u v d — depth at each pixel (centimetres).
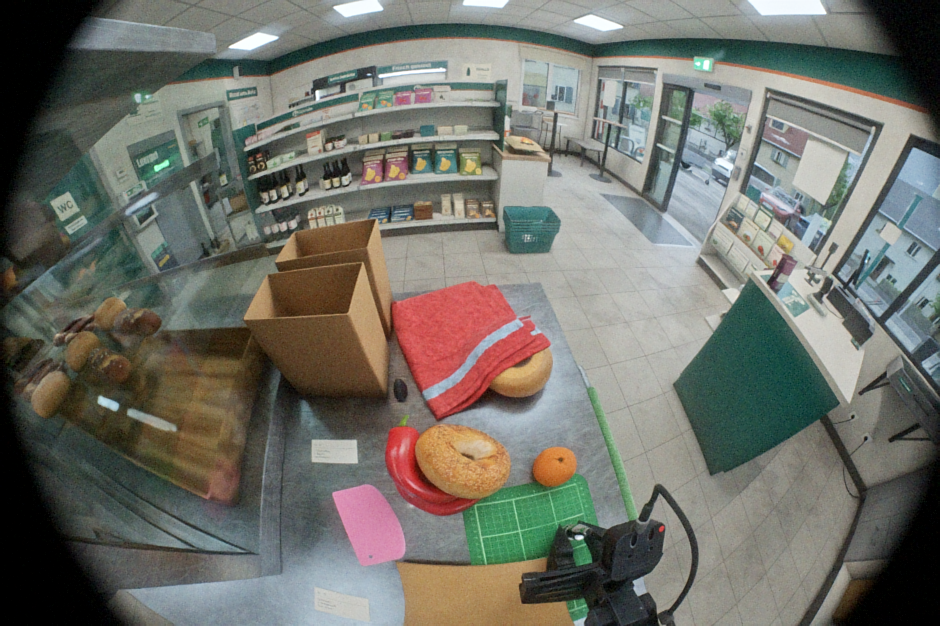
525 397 41.6
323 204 240.9
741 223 183.7
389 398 40.2
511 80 416.4
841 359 36.8
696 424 110.5
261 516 17.9
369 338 34.4
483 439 31.7
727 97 152.2
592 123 475.1
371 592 16.7
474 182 258.3
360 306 31.6
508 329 43.4
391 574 19.4
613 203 338.3
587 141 506.5
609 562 11.4
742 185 182.9
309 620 10.7
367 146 186.4
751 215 174.2
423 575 18.8
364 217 246.2
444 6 222.6
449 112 205.0
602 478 30.8
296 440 31.9
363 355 32.2
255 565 11.9
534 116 477.4
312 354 31.0
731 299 100.6
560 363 46.4
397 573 19.7
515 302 57.1
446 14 259.6
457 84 186.5
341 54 311.0
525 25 309.0
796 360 51.5
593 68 389.9
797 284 76.0
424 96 172.9
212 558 7.5
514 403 40.8
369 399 39.6
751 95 118.9
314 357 31.5
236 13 76.4
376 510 26.5
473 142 229.2
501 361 40.2
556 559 17.1
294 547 18.7
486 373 39.3
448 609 15.0
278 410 31.8
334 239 43.8
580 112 473.1
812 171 88.2
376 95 179.4
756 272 77.0
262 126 161.6
